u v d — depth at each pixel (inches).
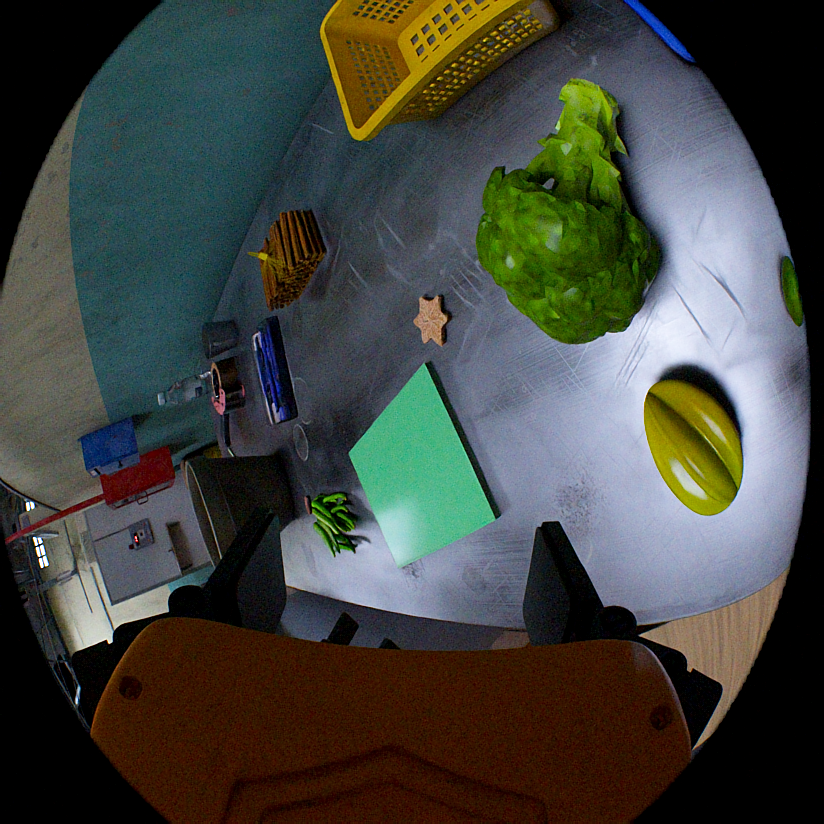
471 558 19.67
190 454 138.40
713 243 8.19
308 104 22.59
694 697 2.03
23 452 38.71
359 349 23.12
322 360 26.50
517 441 16.21
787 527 6.10
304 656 2.16
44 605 155.04
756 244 6.49
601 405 12.98
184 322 43.93
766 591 10.16
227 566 3.66
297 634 37.79
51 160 9.11
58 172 11.28
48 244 15.90
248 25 13.50
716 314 8.76
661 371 10.89
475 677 2.05
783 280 5.03
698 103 6.33
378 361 22.03
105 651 2.47
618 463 12.80
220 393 39.46
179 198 24.38
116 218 21.06
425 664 2.16
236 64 15.99
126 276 28.33
